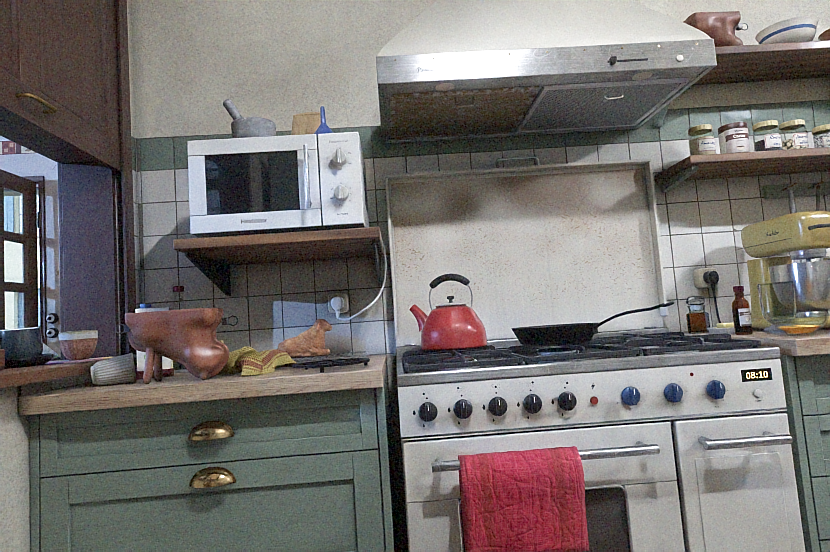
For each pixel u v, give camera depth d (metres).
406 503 1.334
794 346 1.352
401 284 1.898
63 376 1.315
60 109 1.468
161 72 1.977
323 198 1.545
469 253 1.917
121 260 1.770
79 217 1.753
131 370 1.416
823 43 1.820
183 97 1.972
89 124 1.611
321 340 1.714
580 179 1.955
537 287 1.916
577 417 1.324
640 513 1.306
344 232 1.520
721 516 1.311
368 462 1.322
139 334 1.356
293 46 2.004
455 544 1.284
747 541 1.308
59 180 1.764
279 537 1.307
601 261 1.932
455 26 1.590
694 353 1.346
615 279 1.929
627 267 1.934
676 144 2.028
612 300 1.922
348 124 1.987
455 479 1.297
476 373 1.320
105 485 1.295
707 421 1.331
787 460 1.330
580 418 1.324
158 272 1.916
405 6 2.033
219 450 1.311
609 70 1.517
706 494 1.314
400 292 1.896
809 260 1.697
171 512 1.303
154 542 1.295
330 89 1.995
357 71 2.005
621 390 1.334
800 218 1.656
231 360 1.407
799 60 1.899
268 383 1.290
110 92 1.744
